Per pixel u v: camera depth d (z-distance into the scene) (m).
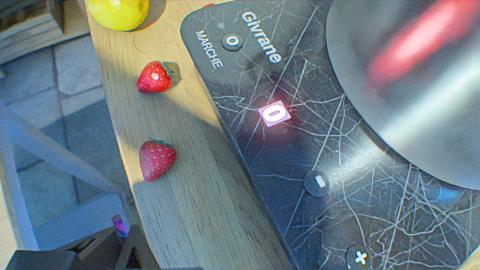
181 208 0.216
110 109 0.246
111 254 0.129
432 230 0.168
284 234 0.158
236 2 0.235
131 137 0.236
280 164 0.176
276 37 0.222
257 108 0.192
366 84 0.176
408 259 0.159
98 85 1.240
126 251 0.127
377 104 0.174
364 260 0.155
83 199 1.018
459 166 0.157
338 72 0.202
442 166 0.166
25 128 0.426
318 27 0.233
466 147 0.141
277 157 0.178
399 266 0.156
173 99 0.257
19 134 0.416
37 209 0.978
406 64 0.140
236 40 0.213
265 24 0.227
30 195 0.995
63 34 1.191
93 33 0.280
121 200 0.909
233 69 0.203
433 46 0.121
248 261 0.205
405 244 0.163
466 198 0.181
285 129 0.187
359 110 0.193
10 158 0.340
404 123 0.163
